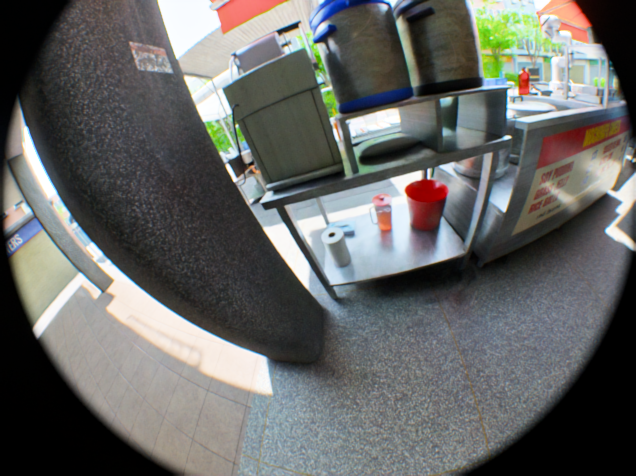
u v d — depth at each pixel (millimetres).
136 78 178
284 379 538
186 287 239
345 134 404
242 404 430
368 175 437
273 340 403
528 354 242
